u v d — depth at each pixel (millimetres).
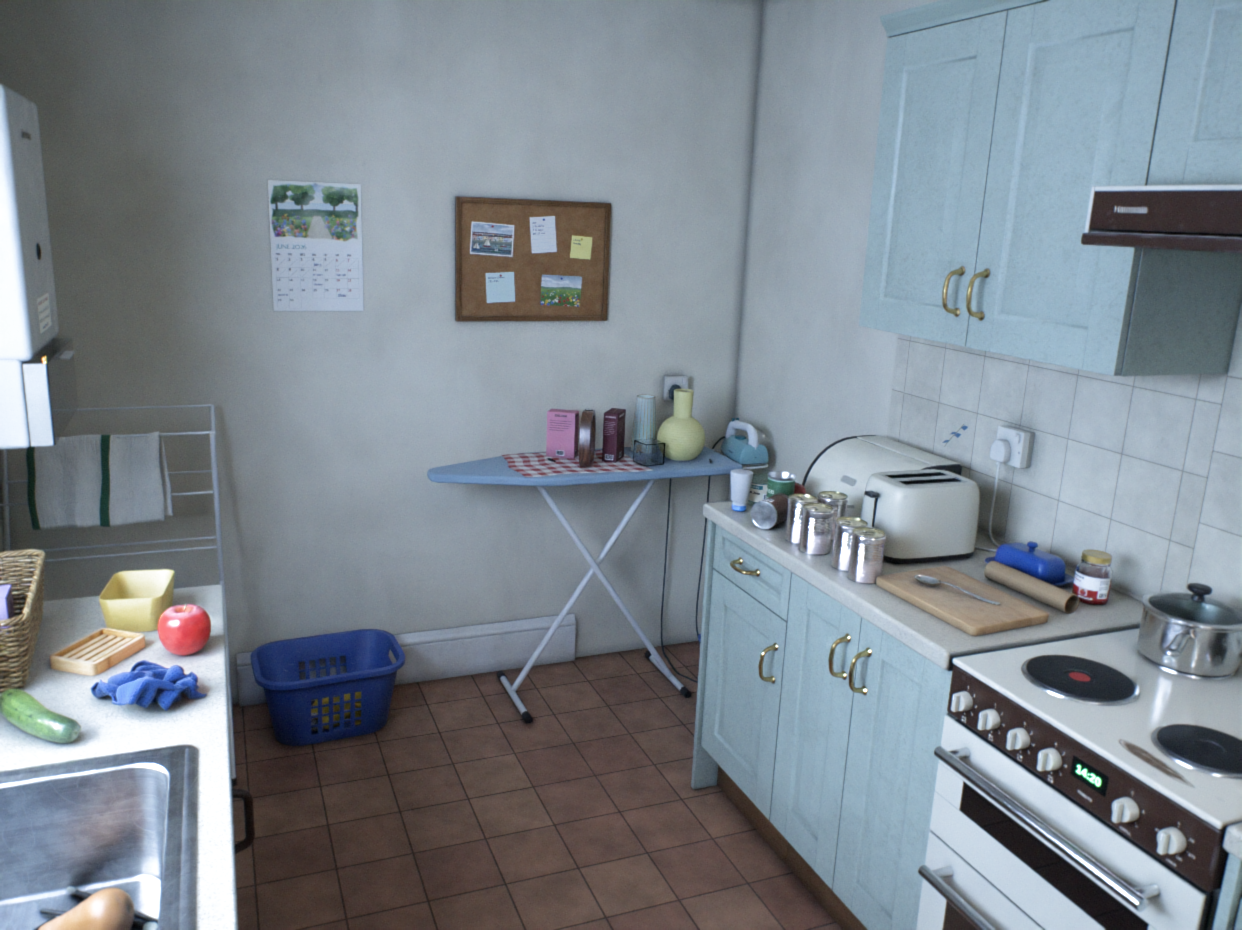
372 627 3510
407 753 3130
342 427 3301
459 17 3126
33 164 2039
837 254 3156
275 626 3380
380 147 3132
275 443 3233
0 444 1913
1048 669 1806
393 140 3141
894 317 2424
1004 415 2512
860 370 3077
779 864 2661
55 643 1758
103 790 1379
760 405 3656
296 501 3304
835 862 2320
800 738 2442
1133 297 1816
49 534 3049
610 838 2744
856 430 3114
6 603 1748
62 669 1656
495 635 3675
